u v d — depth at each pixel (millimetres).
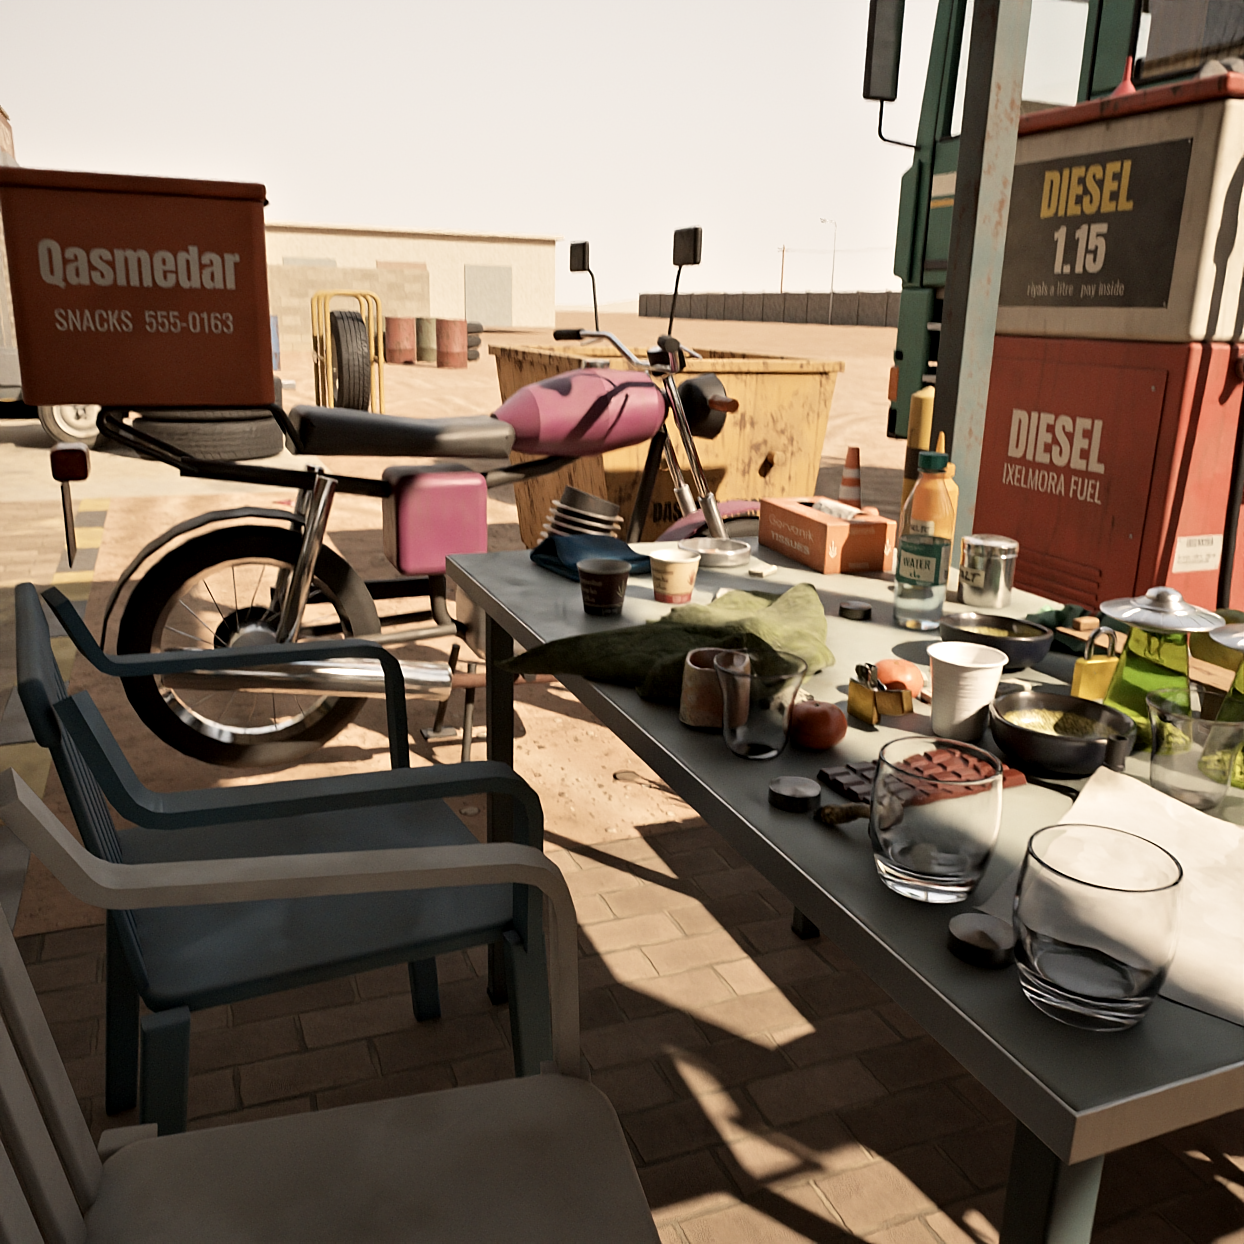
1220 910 718
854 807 809
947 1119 1603
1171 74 4374
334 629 2712
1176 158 2325
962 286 2263
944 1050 1754
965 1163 1520
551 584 1522
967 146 2217
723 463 3933
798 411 3992
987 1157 1532
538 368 4198
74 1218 825
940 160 5697
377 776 1138
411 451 2491
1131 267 2454
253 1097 1609
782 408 3964
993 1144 1557
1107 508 2579
